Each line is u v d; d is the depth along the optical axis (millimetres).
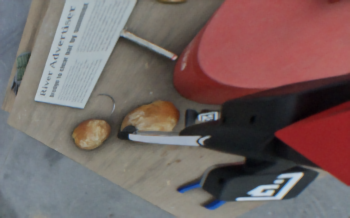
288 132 85
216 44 188
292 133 84
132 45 294
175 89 268
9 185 1631
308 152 82
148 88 291
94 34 326
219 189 146
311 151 81
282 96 93
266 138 103
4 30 1258
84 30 337
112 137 348
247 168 130
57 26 380
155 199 318
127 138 273
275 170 117
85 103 366
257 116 107
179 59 249
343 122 68
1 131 1540
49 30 395
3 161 1617
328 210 508
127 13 285
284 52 161
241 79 181
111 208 974
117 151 347
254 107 108
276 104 96
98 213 1037
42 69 431
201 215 278
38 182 1345
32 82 462
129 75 306
